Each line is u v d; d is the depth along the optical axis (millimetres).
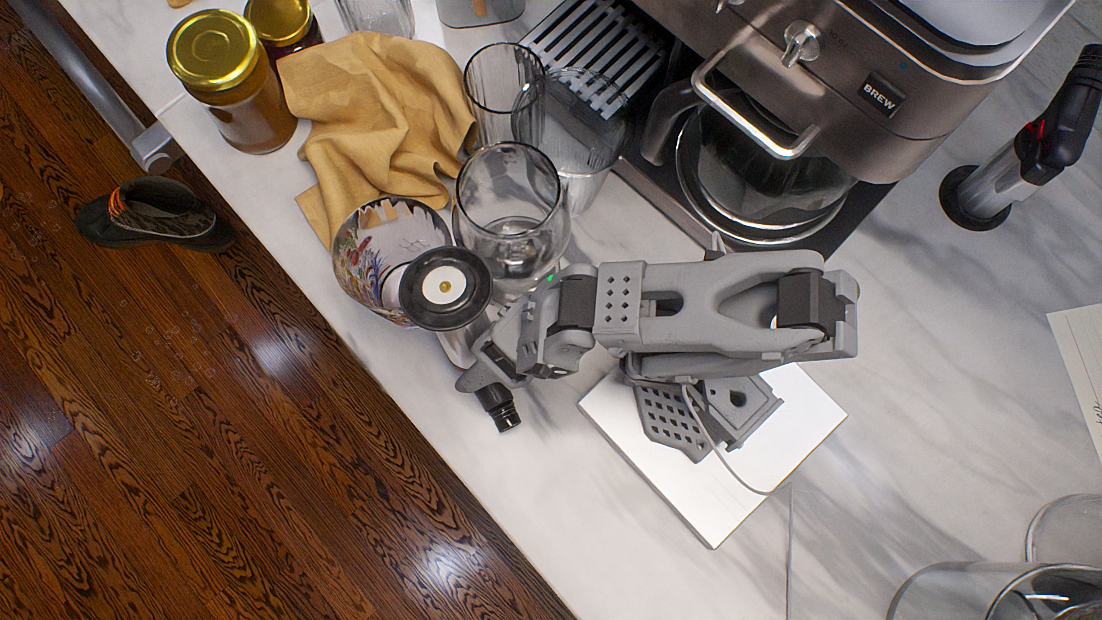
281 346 1638
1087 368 703
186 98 766
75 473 1565
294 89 709
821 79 448
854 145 466
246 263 1685
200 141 754
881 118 434
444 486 1566
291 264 722
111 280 1672
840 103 449
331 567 1523
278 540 1535
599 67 703
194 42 644
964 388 698
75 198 1720
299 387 1615
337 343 1641
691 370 532
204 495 1556
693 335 484
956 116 416
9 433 1584
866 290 721
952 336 710
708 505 653
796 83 463
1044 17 382
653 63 727
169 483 1562
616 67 703
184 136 755
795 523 665
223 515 1547
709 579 653
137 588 1509
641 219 737
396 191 714
